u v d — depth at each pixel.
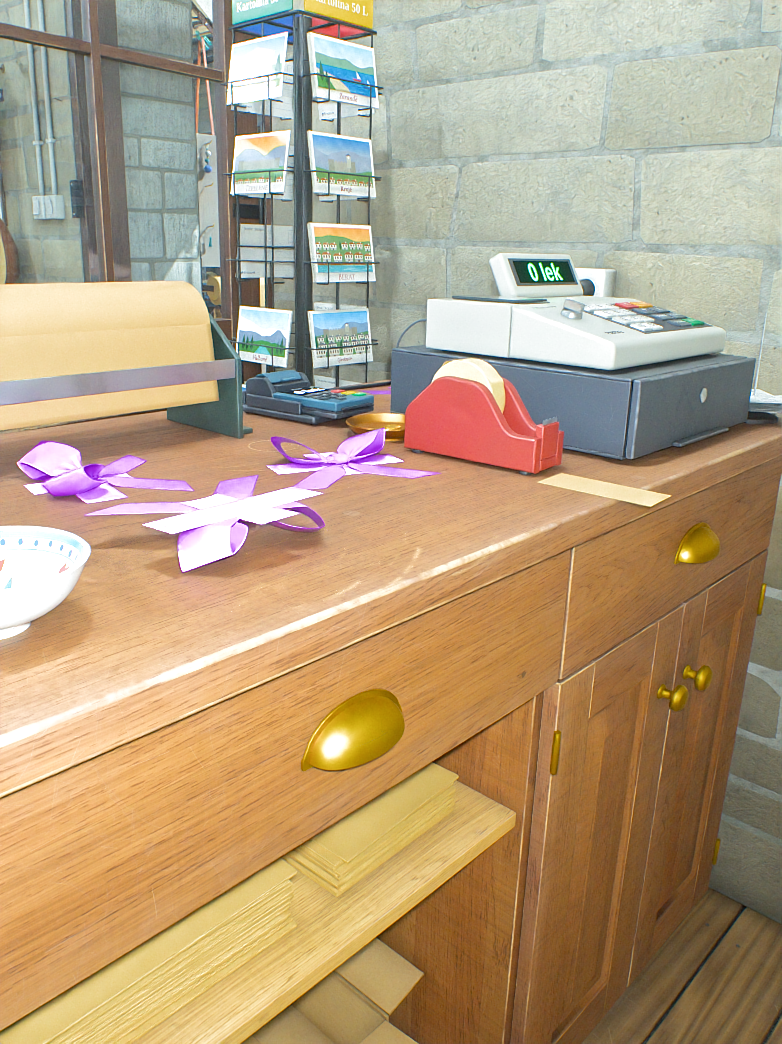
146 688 0.447
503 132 1.555
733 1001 1.344
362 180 1.520
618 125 1.402
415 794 0.877
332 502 0.768
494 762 0.924
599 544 0.849
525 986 0.984
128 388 0.890
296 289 1.501
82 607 0.536
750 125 1.262
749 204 1.288
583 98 1.435
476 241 1.649
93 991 0.614
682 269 1.382
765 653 1.420
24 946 0.456
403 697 0.662
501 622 0.744
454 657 0.702
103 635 0.499
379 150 1.765
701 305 1.372
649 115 1.363
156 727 0.458
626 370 0.962
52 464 0.815
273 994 0.684
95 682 0.445
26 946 0.457
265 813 0.575
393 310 1.833
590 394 0.934
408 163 1.723
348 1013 1.092
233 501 0.663
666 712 1.100
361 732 0.599
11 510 0.725
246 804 0.559
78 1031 0.598
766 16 1.215
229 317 2.066
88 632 0.502
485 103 1.568
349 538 0.675
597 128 1.429
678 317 1.116
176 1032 0.648
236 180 1.524
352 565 0.618
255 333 1.585
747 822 1.506
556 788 0.906
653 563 0.958
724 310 1.349
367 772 0.650
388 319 1.848
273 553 0.638
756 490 1.161
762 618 1.411
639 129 1.379
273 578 0.591
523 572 0.752
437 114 1.647
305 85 1.497
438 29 1.604
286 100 1.616
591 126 1.436
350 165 1.496
